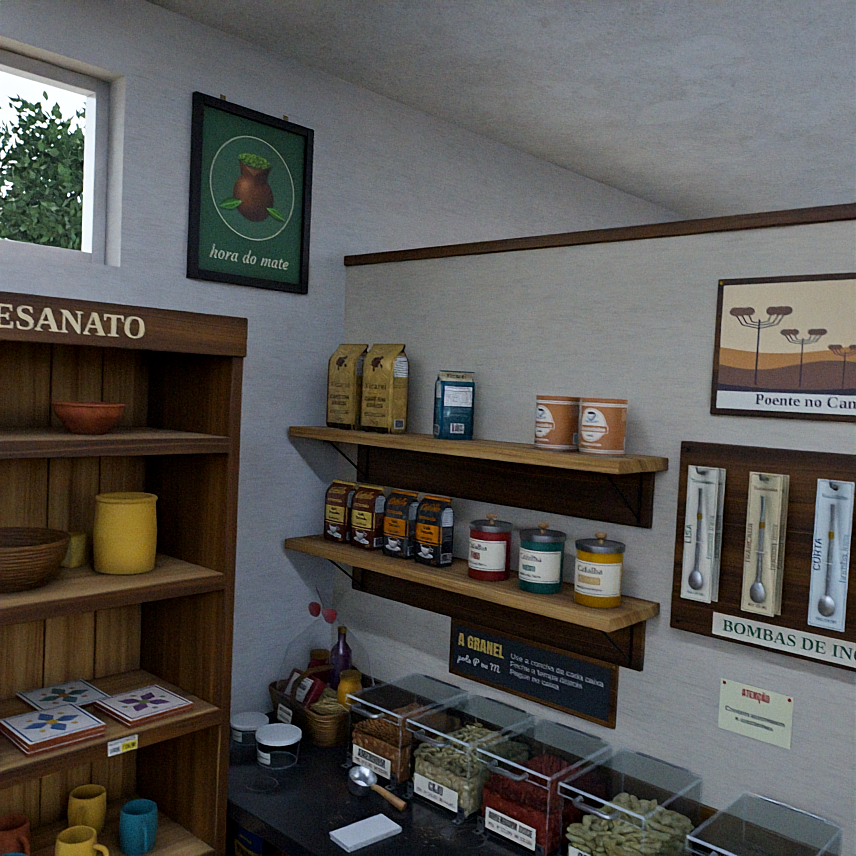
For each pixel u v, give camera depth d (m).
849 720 1.601
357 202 2.568
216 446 1.815
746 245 1.731
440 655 2.301
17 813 1.905
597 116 2.717
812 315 1.631
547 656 2.049
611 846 1.630
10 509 1.849
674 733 1.841
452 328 2.268
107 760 2.057
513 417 2.132
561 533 1.935
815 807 1.643
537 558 1.887
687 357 1.818
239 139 2.238
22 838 1.757
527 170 3.180
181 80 2.113
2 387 1.819
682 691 1.828
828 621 1.539
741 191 3.598
